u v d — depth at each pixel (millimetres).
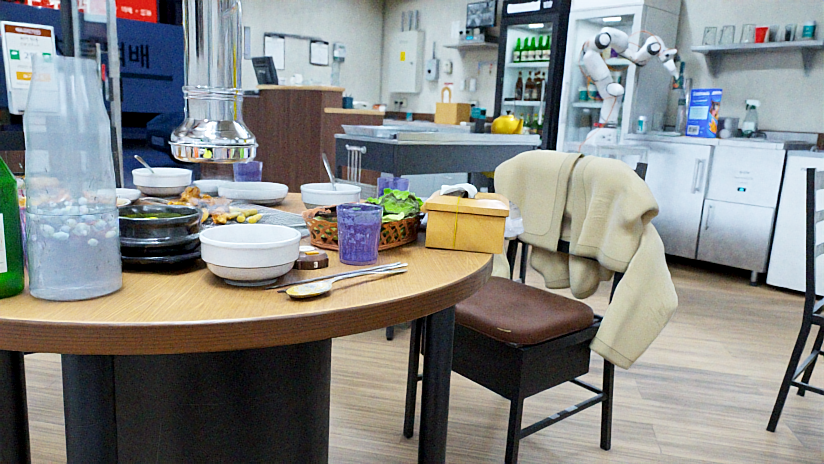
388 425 1868
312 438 1088
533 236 1890
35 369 2131
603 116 3942
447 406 1129
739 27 4227
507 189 1906
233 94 1046
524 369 1454
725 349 2661
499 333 1470
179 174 1370
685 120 4384
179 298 699
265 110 5100
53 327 611
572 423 1940
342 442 1760
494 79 5874
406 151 2430
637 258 1617
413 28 6654
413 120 6792
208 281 770
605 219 1695
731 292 3584
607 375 1731
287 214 1202
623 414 2019
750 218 3698
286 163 4925
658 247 1649
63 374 692
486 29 5893
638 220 1603
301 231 1068
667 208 4052
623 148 3827
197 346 633
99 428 707
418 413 1951
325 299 722
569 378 1633
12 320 613
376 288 777
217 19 1008
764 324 3030
